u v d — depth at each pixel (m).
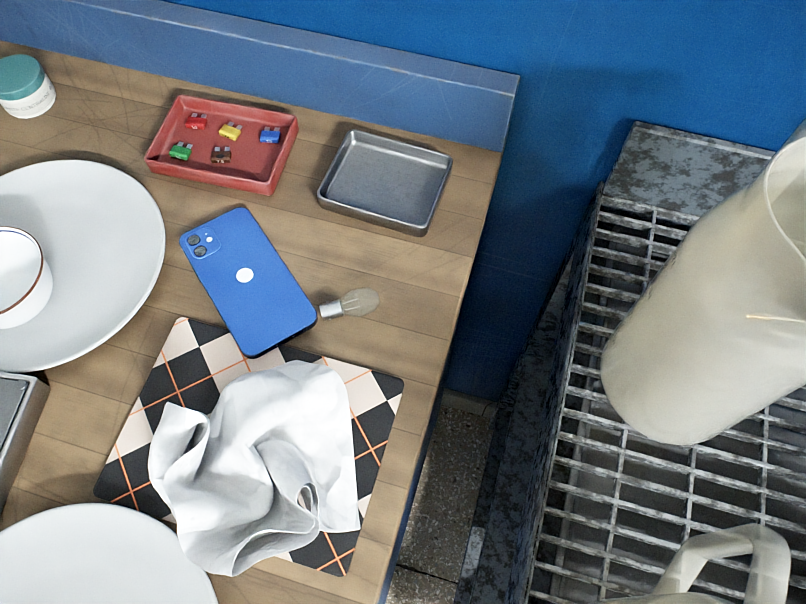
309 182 0.624
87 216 0.597
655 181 0.630
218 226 0.590
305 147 0.644
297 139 0.648
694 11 0.482
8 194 0.602
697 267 0.698
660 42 0.514
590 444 0.549
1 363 0.520
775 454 0.615
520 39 0.551
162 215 0.606
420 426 0.514
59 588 0.451
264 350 0.530
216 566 0.411
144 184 0.623
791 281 0.626
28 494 0.489
